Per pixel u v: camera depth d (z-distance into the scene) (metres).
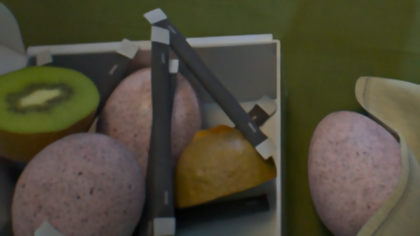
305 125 0.421
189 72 0.403
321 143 0.356
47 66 0.358
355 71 0.449
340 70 0.450
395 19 0.479
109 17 0.480
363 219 0.333
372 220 0.329
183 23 0.477
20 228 0.295
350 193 0.334
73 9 0.485
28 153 0.321
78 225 0.289
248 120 0.365
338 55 0.458
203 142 0.354
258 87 0.420
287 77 0.446
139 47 0.382
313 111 0.428
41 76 0.349
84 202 0.289
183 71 0.401
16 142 0.313
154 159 0.335
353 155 0.342
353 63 0.453
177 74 0.382
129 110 0.357
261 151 0.358
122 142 0.354
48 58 0.374
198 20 0.478
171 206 0.330
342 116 0.366
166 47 0.365
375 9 0.486
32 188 0.292
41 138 0.317
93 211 0.291
